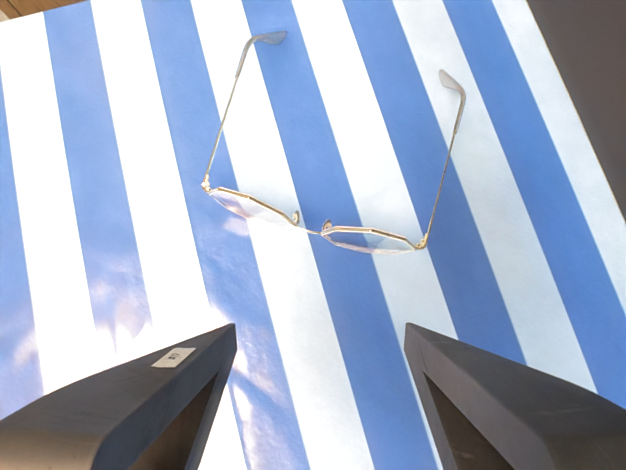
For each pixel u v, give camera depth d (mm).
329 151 300
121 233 287
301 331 274
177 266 283
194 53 316
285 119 305
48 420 74
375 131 303
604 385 268
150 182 295
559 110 307
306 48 317
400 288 280
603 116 284
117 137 302
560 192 294
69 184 295
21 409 77
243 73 313
